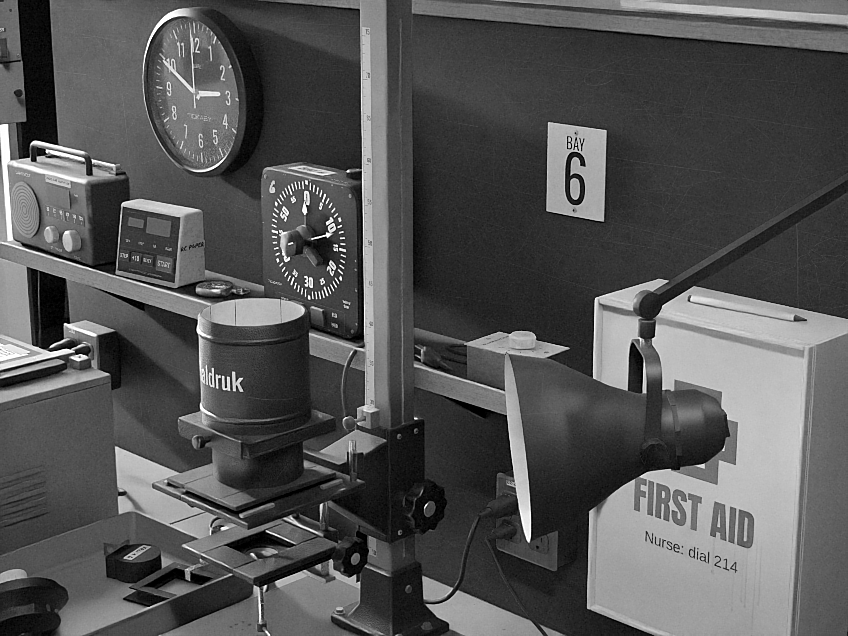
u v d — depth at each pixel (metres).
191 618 2.151
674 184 1.859
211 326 1.786
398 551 2.045
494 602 2.209
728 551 1.767
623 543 1.874
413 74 2.124
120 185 2.535
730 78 1.778
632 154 1.894
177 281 2.407
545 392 1.233
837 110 1.692
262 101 2.342
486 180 2.067
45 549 2.297
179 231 2.399
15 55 4.364
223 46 2.322
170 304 2.368
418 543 2.297
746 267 1.811
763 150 1.765
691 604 1.819
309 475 1.870
